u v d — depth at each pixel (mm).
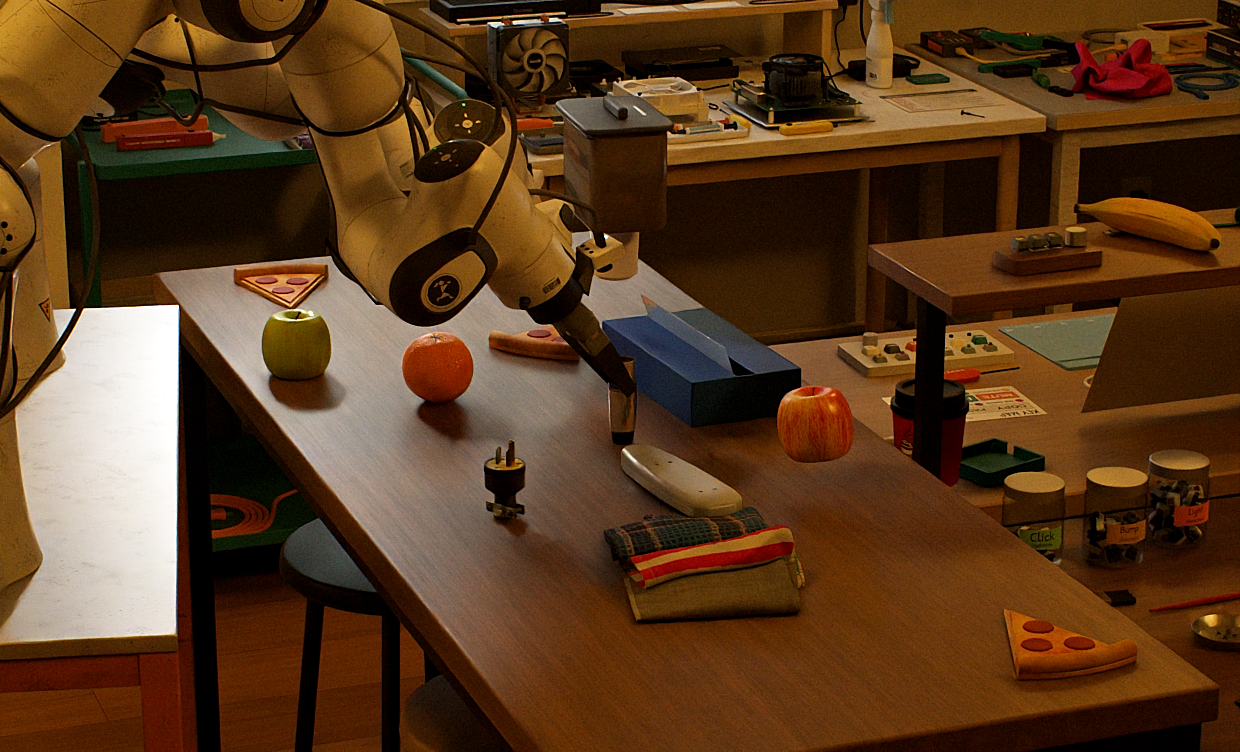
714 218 5880
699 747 2513
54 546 2837
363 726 4740
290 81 2866
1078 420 3716
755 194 5895
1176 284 3181
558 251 3048
